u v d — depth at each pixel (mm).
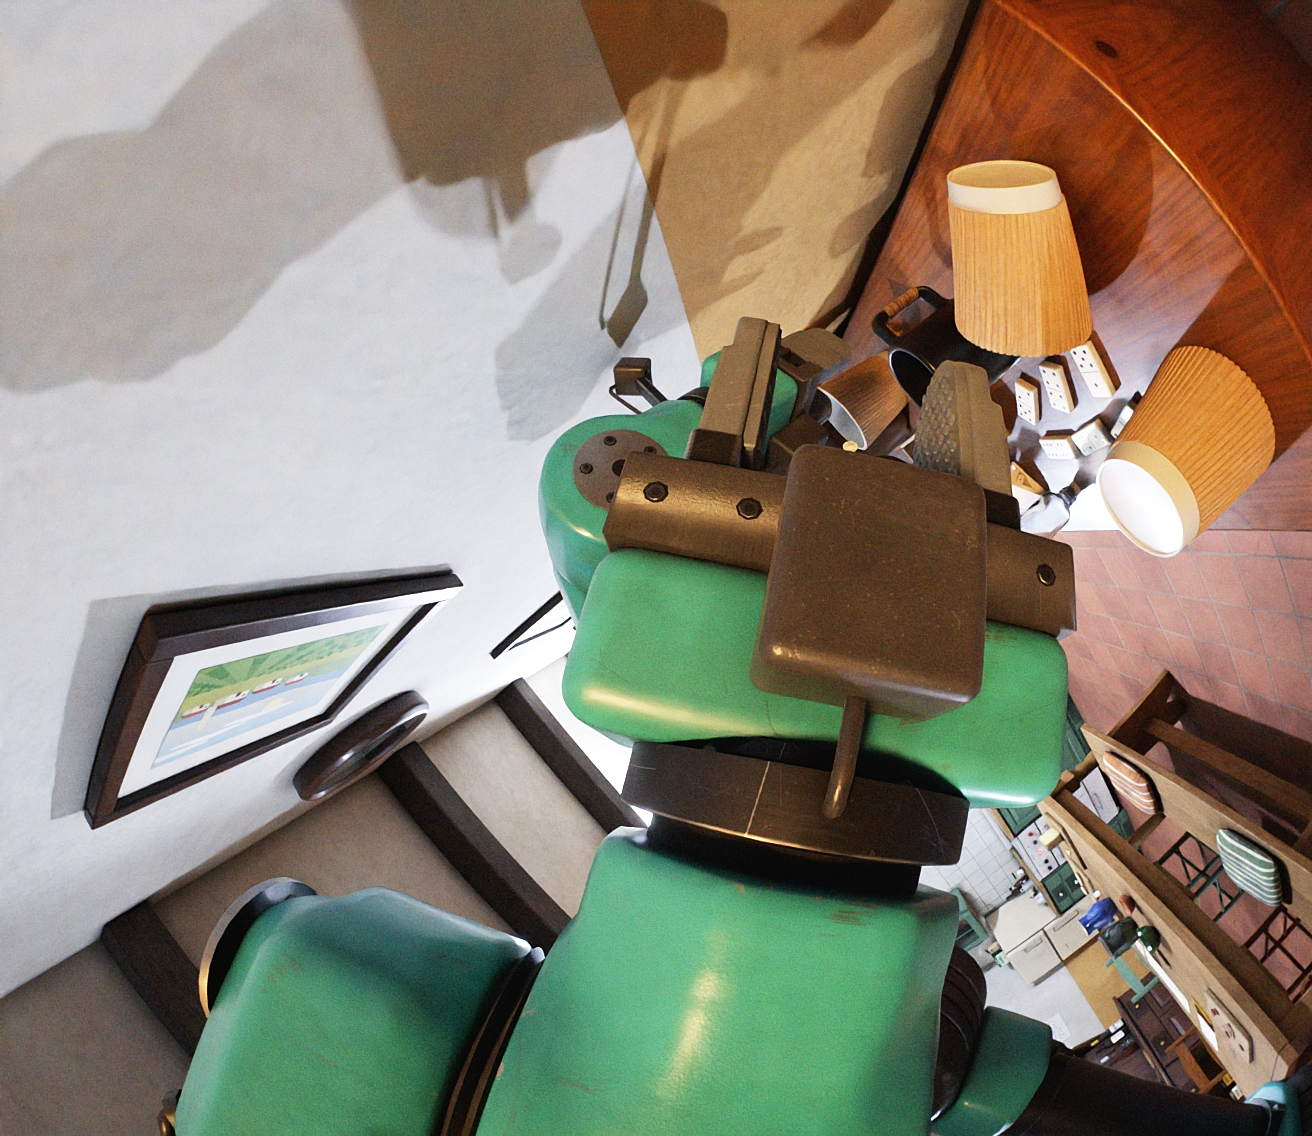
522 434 397
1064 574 91
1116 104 128
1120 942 1329
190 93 56
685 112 186
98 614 171
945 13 164
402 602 456
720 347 520
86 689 191
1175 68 112
